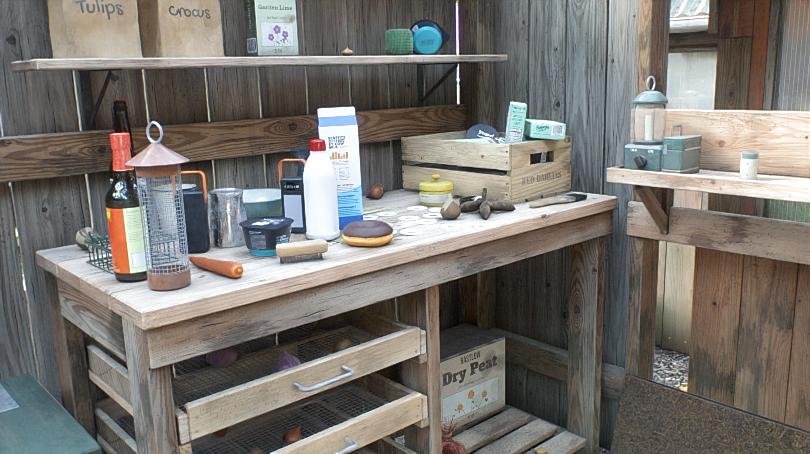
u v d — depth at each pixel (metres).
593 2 1.950
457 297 2.417
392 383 1.618
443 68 2.227
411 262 1.435
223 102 1.753
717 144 1.667
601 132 1.997
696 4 2.730
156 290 1.166
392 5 2.059
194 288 1.175
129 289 1.180
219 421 1.214
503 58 2.079
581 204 1.796
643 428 1.913
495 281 2.399
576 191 2.091
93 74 1.543
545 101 2.123
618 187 1.985
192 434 1.183
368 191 2.095
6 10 1.417
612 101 1.956
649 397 1.913
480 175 1.858
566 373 2.179
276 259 1.346
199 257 1.301
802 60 1.735
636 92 1.820
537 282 2.258
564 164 1.940
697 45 2.779
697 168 1.651
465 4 2.202
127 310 1.113
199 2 1.504
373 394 1.661
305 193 1.465
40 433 1.203
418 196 1.991
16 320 1.508
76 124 1.534
